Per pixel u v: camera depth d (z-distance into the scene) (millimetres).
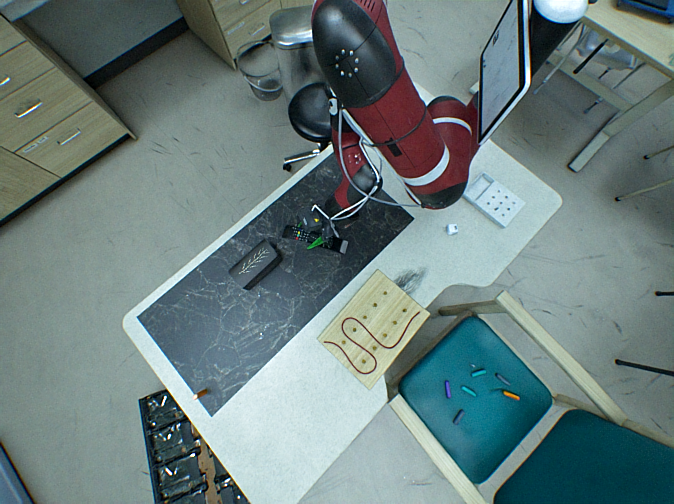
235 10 1819
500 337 1266
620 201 1876
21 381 1570
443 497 1433
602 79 2146
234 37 1942
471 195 1003
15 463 1466
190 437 1372
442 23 2292
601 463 859
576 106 2079
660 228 1826
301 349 870
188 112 2052
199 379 845
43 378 1575
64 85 1475
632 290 1718
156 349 869
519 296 1706
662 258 1772
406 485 1447
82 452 1480
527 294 1709
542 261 1764
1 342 1625
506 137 2005
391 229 975
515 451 1489
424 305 907
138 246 1781
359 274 933
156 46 2193
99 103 1665
